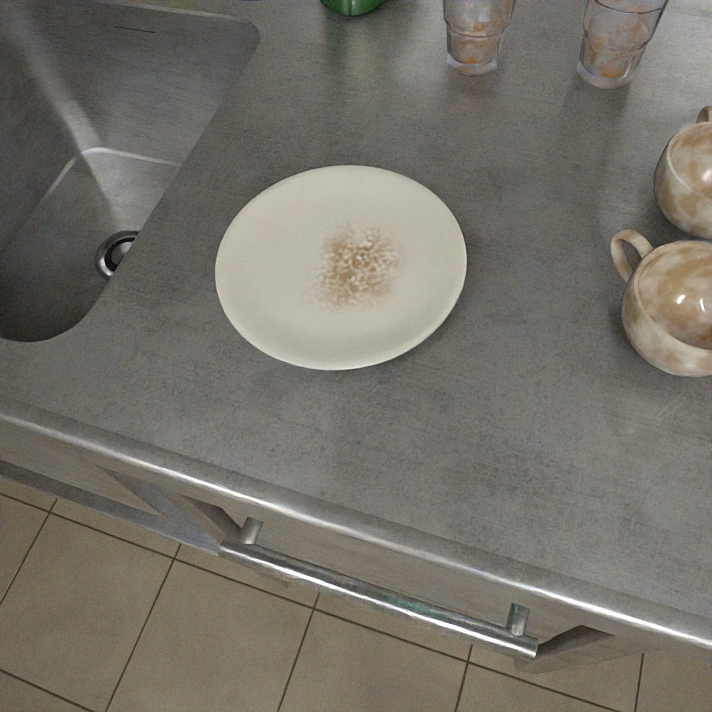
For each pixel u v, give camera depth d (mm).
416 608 563
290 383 477
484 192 557
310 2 711
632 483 425
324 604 1225
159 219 564
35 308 836
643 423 445
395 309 490
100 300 525
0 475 1203
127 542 1306
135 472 477
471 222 542
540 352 477
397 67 646
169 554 1289
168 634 1214
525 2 689
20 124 861
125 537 1311
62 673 1188
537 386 464
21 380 492
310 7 707
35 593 1265
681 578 394
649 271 463
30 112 873
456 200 555
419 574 690
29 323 825
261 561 591
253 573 1261
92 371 492
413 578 725
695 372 420
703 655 394
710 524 409
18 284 858
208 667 1181
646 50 640
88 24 779
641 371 465
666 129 583
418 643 1182
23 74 843
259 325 483
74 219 910
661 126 585
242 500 437
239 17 706
